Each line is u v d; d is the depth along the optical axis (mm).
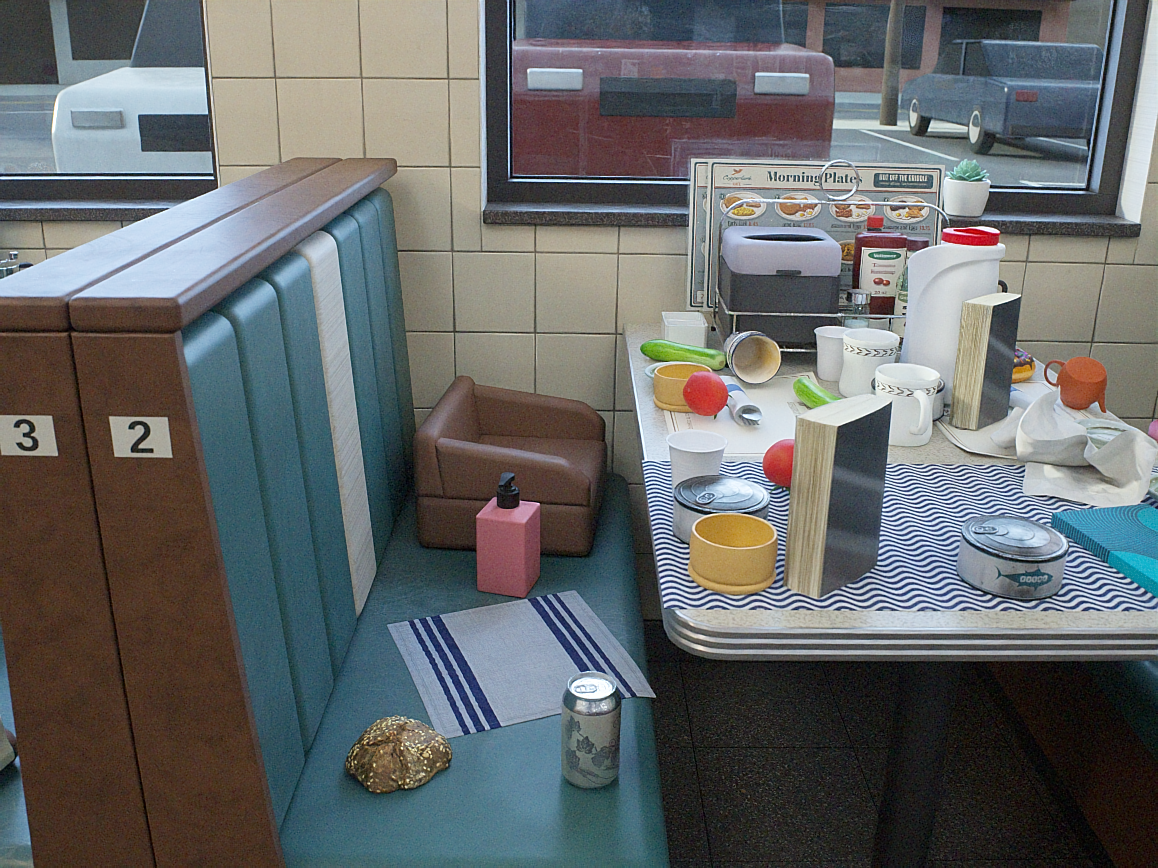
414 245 1997
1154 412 2115
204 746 1007
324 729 1295
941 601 1020
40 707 992
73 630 964
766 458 1243
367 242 1682
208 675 980
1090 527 1145
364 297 1643
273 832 1048
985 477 1318
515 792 1192
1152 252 2003
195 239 1113
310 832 1123
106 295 867
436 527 1738
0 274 1839
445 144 1934
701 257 1920
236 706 991
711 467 1194
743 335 1642
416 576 1672
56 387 885
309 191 1472
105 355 876
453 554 1745
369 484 1629
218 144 1932
